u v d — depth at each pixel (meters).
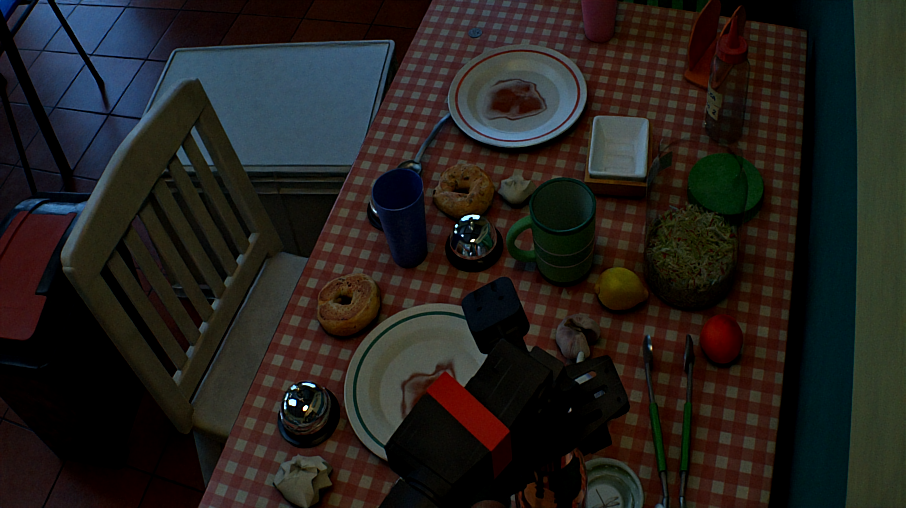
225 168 1.680
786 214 1.331
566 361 1.225
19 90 3.026
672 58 1.563
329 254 1.382
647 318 1.251
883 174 0.736
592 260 1.321
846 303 0.859
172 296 1.576
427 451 0.628
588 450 0.826
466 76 1.562
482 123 1.499
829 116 1.216
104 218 1.408
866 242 0.786
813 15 1.657
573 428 0.771
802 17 1.963
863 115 0.890
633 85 1.532
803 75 1.507
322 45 2.232
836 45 1.209
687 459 1.098
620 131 1.422
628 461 1.127
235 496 1.154
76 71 3.038
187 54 2.284
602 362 0.771
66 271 1.357
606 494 1.095
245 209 1.744
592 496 1.095
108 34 3.145
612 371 0.766
